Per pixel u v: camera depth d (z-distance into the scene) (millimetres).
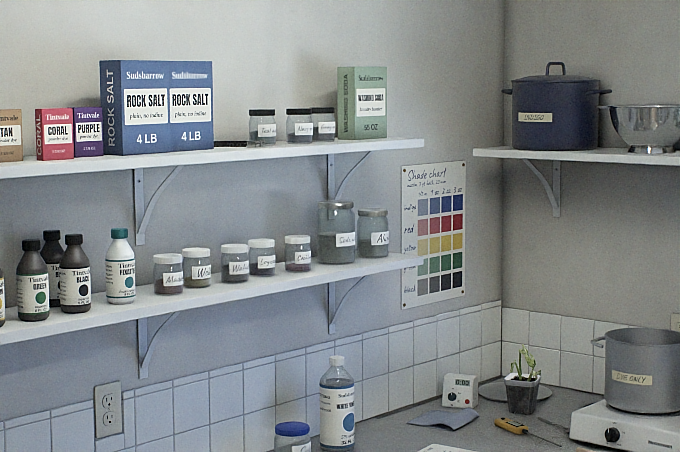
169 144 2560
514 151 3406
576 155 3276
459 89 3549
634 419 3038
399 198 3378
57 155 2345
